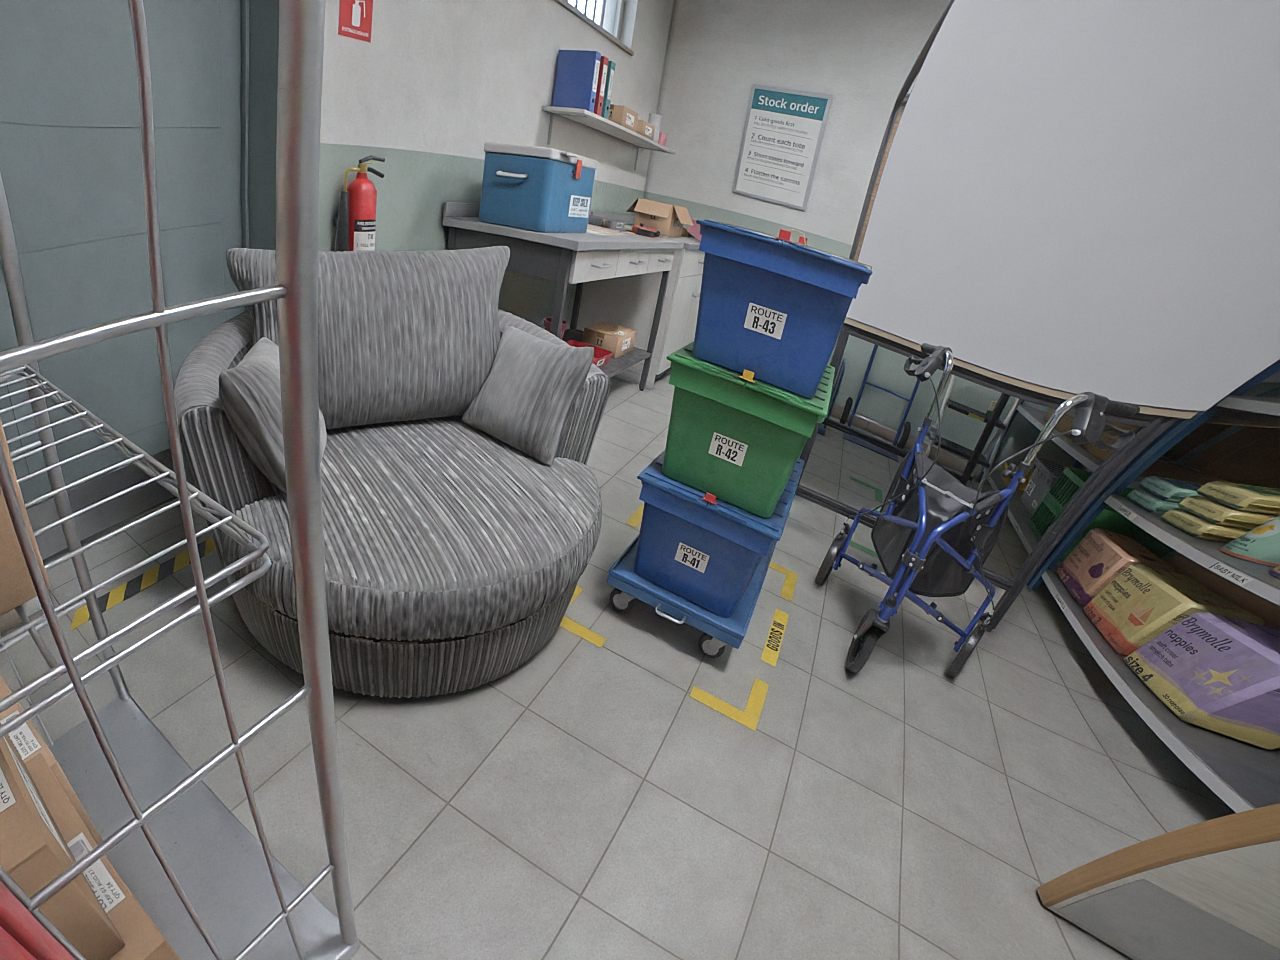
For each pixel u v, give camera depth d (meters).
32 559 0.232
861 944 0.929
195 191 1.577
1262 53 1.142
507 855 1.084
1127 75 1.200
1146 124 1.209
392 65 1.730
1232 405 1.598
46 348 0.205
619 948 0.938
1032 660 1.704
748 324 1.198
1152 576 1.594
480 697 1.417
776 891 1.029
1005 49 1.261
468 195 2.367
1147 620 1.538
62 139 1.194
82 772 0.921
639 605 1.774
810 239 3.383
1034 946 0.942
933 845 1.106
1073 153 1.264
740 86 3.212
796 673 1.575
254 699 1.330
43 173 1.193
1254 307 1.236
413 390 1.576
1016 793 1.233
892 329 1.676
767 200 3.439
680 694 1.480
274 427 1.212
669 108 3.558
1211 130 1.183
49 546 1.612
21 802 0.385
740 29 3.051
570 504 1.425
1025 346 1.448
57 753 0.941
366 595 1.139
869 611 1.567
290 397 0.335
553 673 1.507
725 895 1.025
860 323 1.741
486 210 2.180
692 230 3.542
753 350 1.219
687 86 3.413
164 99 1.356
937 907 0.988
